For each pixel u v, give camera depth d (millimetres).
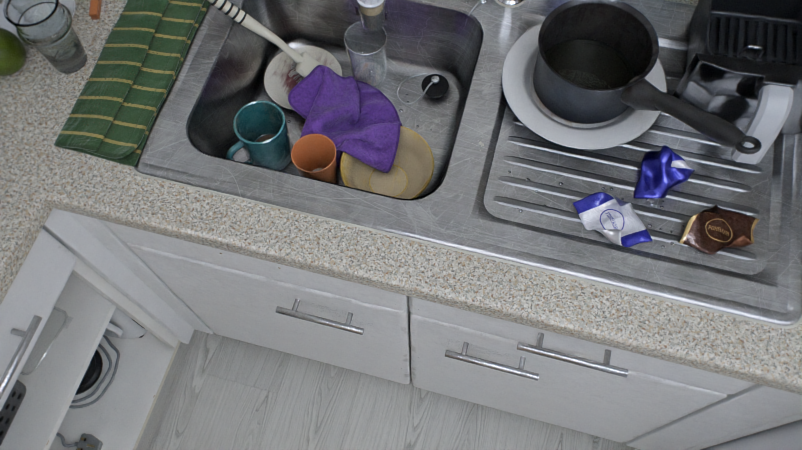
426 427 1694
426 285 892
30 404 1260
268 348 1788
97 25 1088
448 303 906
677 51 1044
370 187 1112
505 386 1332
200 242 954
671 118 994
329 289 1063
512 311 877
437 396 1725
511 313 878
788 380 833
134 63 1036
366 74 1215
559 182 954
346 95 1166
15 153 992
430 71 1209
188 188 961
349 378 1749
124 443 1539
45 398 1264
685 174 923
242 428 1704
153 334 1531
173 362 1711
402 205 940
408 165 1120
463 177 955
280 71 1210
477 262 904
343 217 932
